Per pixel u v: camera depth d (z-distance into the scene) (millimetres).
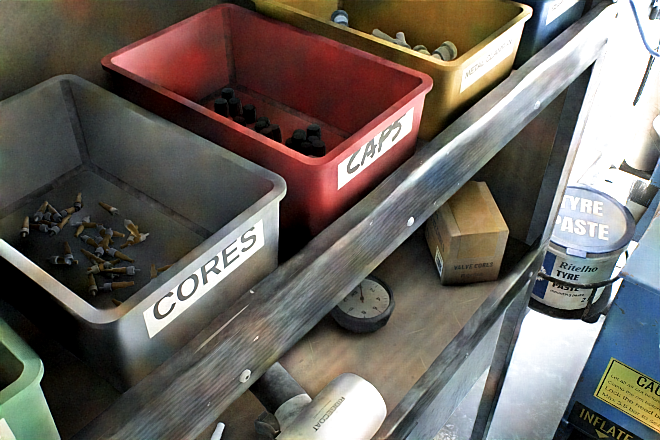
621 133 1900
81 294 402
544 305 1051
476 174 912
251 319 348
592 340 1536
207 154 395
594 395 1035
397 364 765
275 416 674
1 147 437
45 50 479
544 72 566
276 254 397
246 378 368
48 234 442
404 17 622
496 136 535
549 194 849
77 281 410
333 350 779
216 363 339
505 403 1409
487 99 511
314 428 625
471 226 809
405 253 902
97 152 481
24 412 280
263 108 560
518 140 839
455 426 1368
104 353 323
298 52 518
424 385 710
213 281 351
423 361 768
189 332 356
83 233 443
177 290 329
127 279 411
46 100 451
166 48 513
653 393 955
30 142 453
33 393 279
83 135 481
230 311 350
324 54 502
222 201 411
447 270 837
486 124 504
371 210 414
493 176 895
